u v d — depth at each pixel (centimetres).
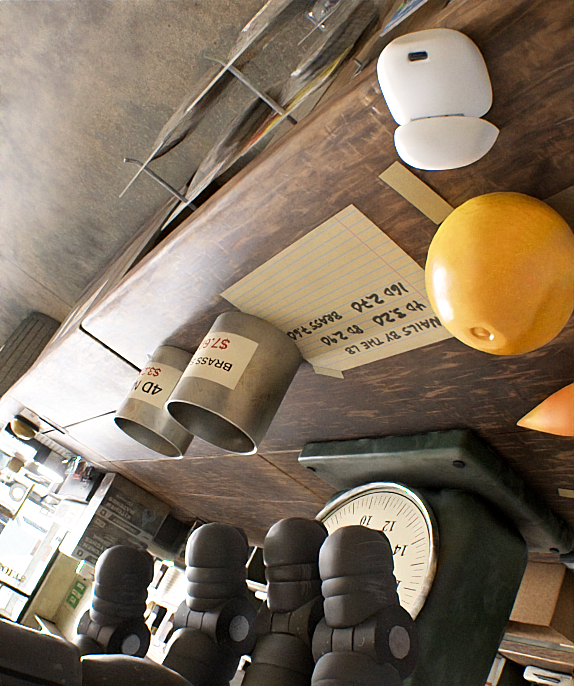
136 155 185.2
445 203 30.5
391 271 37.7
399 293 39.3
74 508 176.8
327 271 41.0
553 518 55.6
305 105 89.1
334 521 64.6
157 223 180.7
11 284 341.1
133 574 12.0
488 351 27.4
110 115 172.5
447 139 22.7
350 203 34.2
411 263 36.1
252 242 42.1
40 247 278.4
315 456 67.9
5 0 143.0
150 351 69.7
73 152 198.1
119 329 68.2
